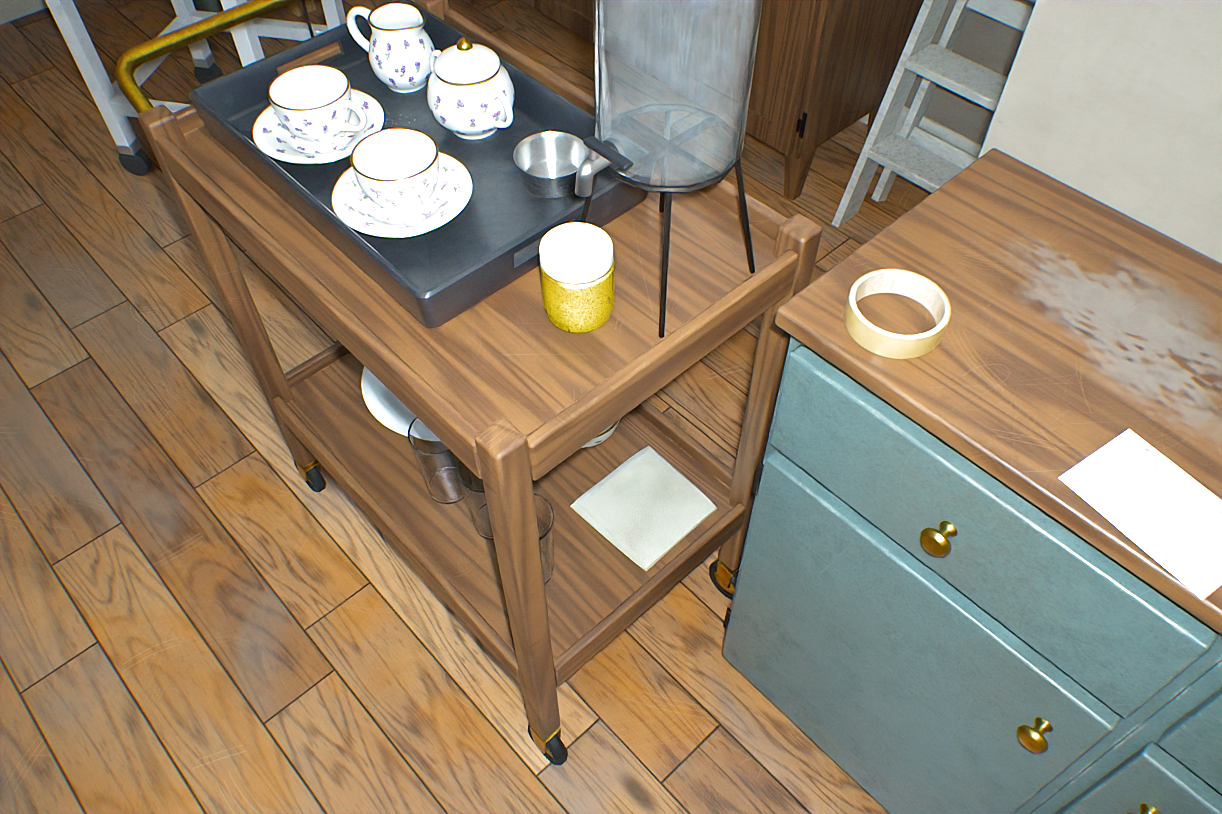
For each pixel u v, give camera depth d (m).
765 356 1.076
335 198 0.987
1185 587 0.665
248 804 1.346
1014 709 0.905
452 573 1.271
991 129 0.977
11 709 1.436
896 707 1.078
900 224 0.907
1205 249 0.878
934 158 1.953
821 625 1.106
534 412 0.844
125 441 1.752
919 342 0.784
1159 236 0.893
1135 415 0.760
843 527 0.955
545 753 1.373
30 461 1.726
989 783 1.015
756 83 1.985
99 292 1.999
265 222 1.009
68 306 1.974
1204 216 0.862
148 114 1.065
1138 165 0.882
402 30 1.075
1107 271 0.864
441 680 1.459
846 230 2.101
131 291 2.000
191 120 1.104
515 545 0.877
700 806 1.339
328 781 1.365
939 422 0.761
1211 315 0.828
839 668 1.131
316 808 1.342
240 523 1.639
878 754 1.179
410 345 0.896
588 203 0.887
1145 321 0.823
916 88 2.197
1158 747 0.803
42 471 1.712
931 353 0.803
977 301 0.841
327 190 1.029
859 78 2.012
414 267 0.951
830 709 1.213
